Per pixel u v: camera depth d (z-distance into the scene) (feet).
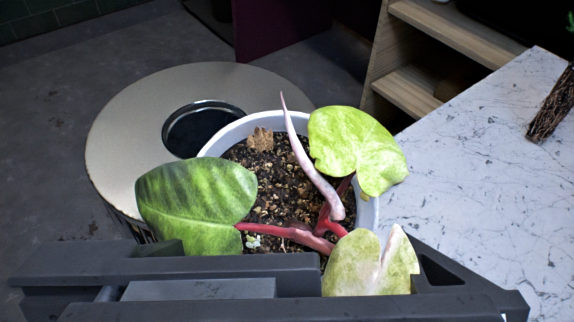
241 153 0.691
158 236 0.594
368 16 6.206
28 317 0.377
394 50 4.030
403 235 0.452
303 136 0.708
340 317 0.290
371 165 0.481
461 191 1.582
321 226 0.568
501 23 3.352
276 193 0.686
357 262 0.478
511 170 1.666
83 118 5.443
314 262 0.347
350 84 6.139
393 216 1.492
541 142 1.785
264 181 0.678
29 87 5.848
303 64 6.446
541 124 1.674
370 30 6.308
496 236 1.448
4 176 4.733
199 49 6.634
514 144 1.770
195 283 0.344
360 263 0.475
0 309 3.688
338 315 0.291
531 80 2.097
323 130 0.516
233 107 2.200
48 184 4.677
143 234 1.784
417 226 1.466
